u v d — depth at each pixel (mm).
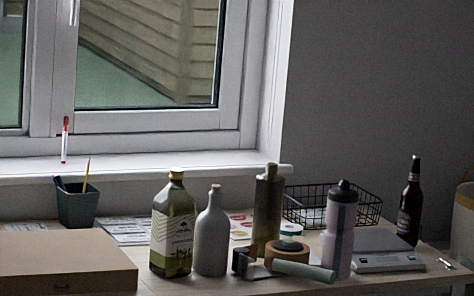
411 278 3037
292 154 3526
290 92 3473
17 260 2782
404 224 3237
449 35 3649
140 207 3369
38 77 3315
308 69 3479
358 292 2971
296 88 3478
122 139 3462
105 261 2829
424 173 3734
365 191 3497
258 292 2865
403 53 3597
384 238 3193
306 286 2928
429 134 3706
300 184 3562
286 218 3407
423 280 3045
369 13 3516
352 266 3048
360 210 3382
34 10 3285
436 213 3791
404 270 3090
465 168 3795
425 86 3658
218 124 3590
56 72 3333
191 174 3377
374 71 3571
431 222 3791
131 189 3345
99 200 3314
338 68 3519
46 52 3307
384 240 3177
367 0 3503
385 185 3685
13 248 2855
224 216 2933
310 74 3486
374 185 3669
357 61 3539
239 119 3614
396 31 3568
